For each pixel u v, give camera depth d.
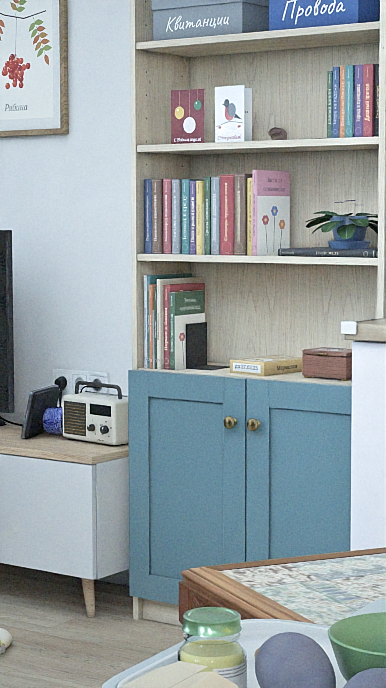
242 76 4.142
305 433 3.789
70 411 4.347
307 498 3.800
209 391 3.946
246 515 3.906
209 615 1.219
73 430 4.344
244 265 4.185
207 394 3.951
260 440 3.862
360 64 3.922
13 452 4.242
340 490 3.741
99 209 4.528
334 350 3.823
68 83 4.562
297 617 2.132
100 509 4.113
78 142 4.556
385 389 3.344
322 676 1.161
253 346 4.188
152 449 4.083
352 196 3.966
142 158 4.082
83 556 4.116
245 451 3.895
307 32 3.716
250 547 3.906
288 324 4.114
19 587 4.543
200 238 3.971
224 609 1.238
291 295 4.102
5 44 4.686
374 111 3.649
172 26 3.980
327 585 2.332
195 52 4.117
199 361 4.144
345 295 4.001
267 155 4.113
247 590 2.285
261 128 4.118
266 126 4.108
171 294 4.045
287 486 3.833
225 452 3.930
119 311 4.512
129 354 4.502
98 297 4.556
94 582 4.602
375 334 3.324
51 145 4.621
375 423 3.366
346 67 3.673
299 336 4.096
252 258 3.863
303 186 4.053
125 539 4.214
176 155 4.211
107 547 4.148
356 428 3.396
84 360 4.608
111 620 4.170
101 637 4.003
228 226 3.920
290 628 1.393
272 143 3.801
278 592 2.290
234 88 3.898
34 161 4.666
